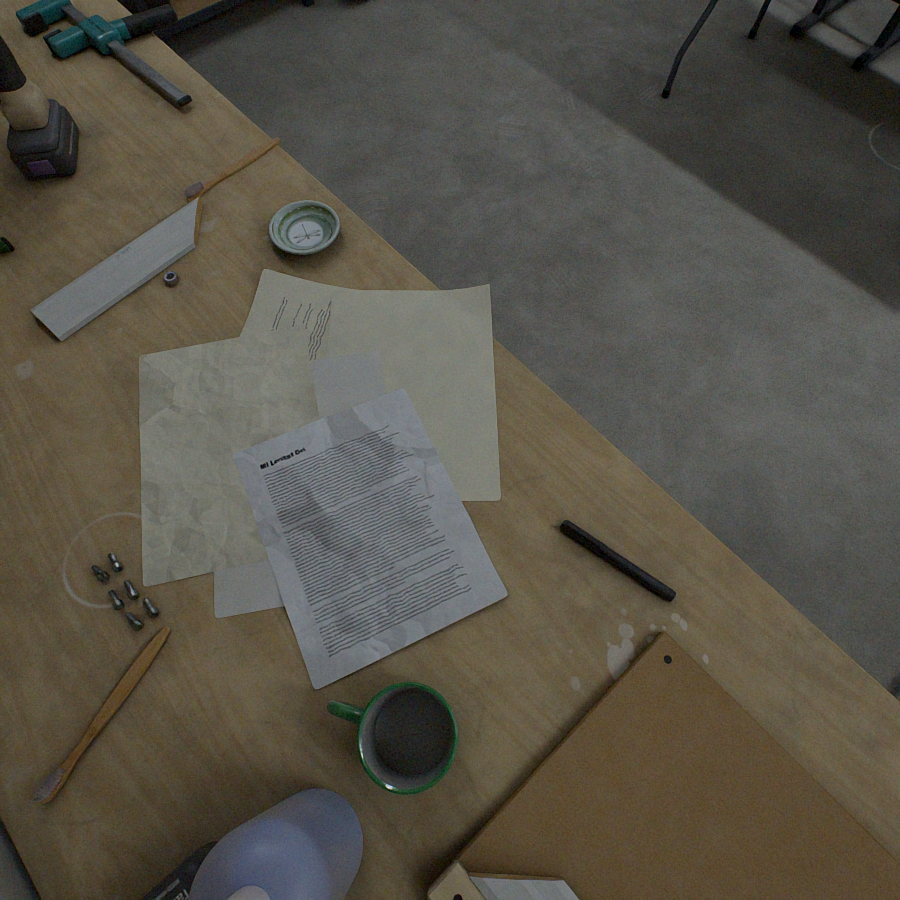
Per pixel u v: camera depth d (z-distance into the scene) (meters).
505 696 0.566
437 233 2.001
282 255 0.795
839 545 1.554
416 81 2.336
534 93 2.310
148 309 0.755
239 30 2.465
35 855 0.510
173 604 0.600
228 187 0.847
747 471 1.641
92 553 0.622
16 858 0.516
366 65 2.375
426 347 0.733
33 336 0.737
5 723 0.553
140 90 0.935
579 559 0.623
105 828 0.519
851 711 0.563
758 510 1.594
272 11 2.523
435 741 0.544
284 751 0.545
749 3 2.574
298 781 0.535
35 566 0.616
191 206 0.808
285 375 0.713
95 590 0.606
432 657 0.581
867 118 2.264
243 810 0.525
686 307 1.878
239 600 0.602
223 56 2.392
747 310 1.875
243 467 0.661
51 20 0.998
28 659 0.577
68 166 0.841
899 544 1.557
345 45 2.428
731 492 1.615
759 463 1.652
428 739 0.544
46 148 0.814
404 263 0.791
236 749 0.546
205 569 0.615
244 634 0.589
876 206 2.070
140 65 0.934
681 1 2.576
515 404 0.701
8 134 0.815
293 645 0.585
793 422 1.707
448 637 0.589
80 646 0.583
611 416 1.711
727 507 1.596
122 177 0.854
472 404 0.700
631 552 0.627
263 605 0.600
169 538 0.628
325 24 2.487
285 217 0.804
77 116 0.908
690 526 0.639
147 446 0.674
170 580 0.610
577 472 0.665
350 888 0.502
